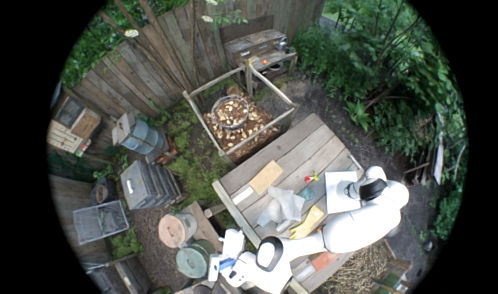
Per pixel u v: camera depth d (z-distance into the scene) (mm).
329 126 2116
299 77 2525
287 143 983
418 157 1586
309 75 2356
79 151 1002
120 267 840
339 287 739
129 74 1195
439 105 615
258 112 1570
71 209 832
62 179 845
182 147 1909
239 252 398
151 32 992
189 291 660
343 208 792
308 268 668
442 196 1457
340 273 791
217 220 1631
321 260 633
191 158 1936
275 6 1591
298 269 672
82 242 666
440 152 1064
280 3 1571
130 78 1247
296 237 737
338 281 779
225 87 2426
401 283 531
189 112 2233
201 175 1845
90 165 1465
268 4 1509
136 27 543
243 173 908
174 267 1342
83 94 795
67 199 824
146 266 1286
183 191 1760
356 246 225
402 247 1273
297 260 697
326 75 2584
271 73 2311
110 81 1036
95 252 868
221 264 311
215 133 1514
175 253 1429
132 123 1046
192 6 725
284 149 967
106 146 1594
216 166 1892
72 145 863
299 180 888
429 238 1169
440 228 880
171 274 1291
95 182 1724
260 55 1908
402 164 1832
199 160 1925
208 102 2302
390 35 1199
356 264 803
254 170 915
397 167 1828
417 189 1633
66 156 904
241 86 2370
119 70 1044
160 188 1114
